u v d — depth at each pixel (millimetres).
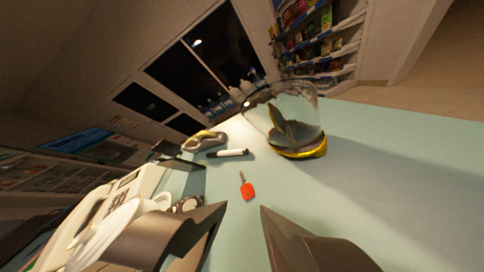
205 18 1401
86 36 1295
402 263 57
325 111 178
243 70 1963
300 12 901
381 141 105
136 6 1205
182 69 1771
